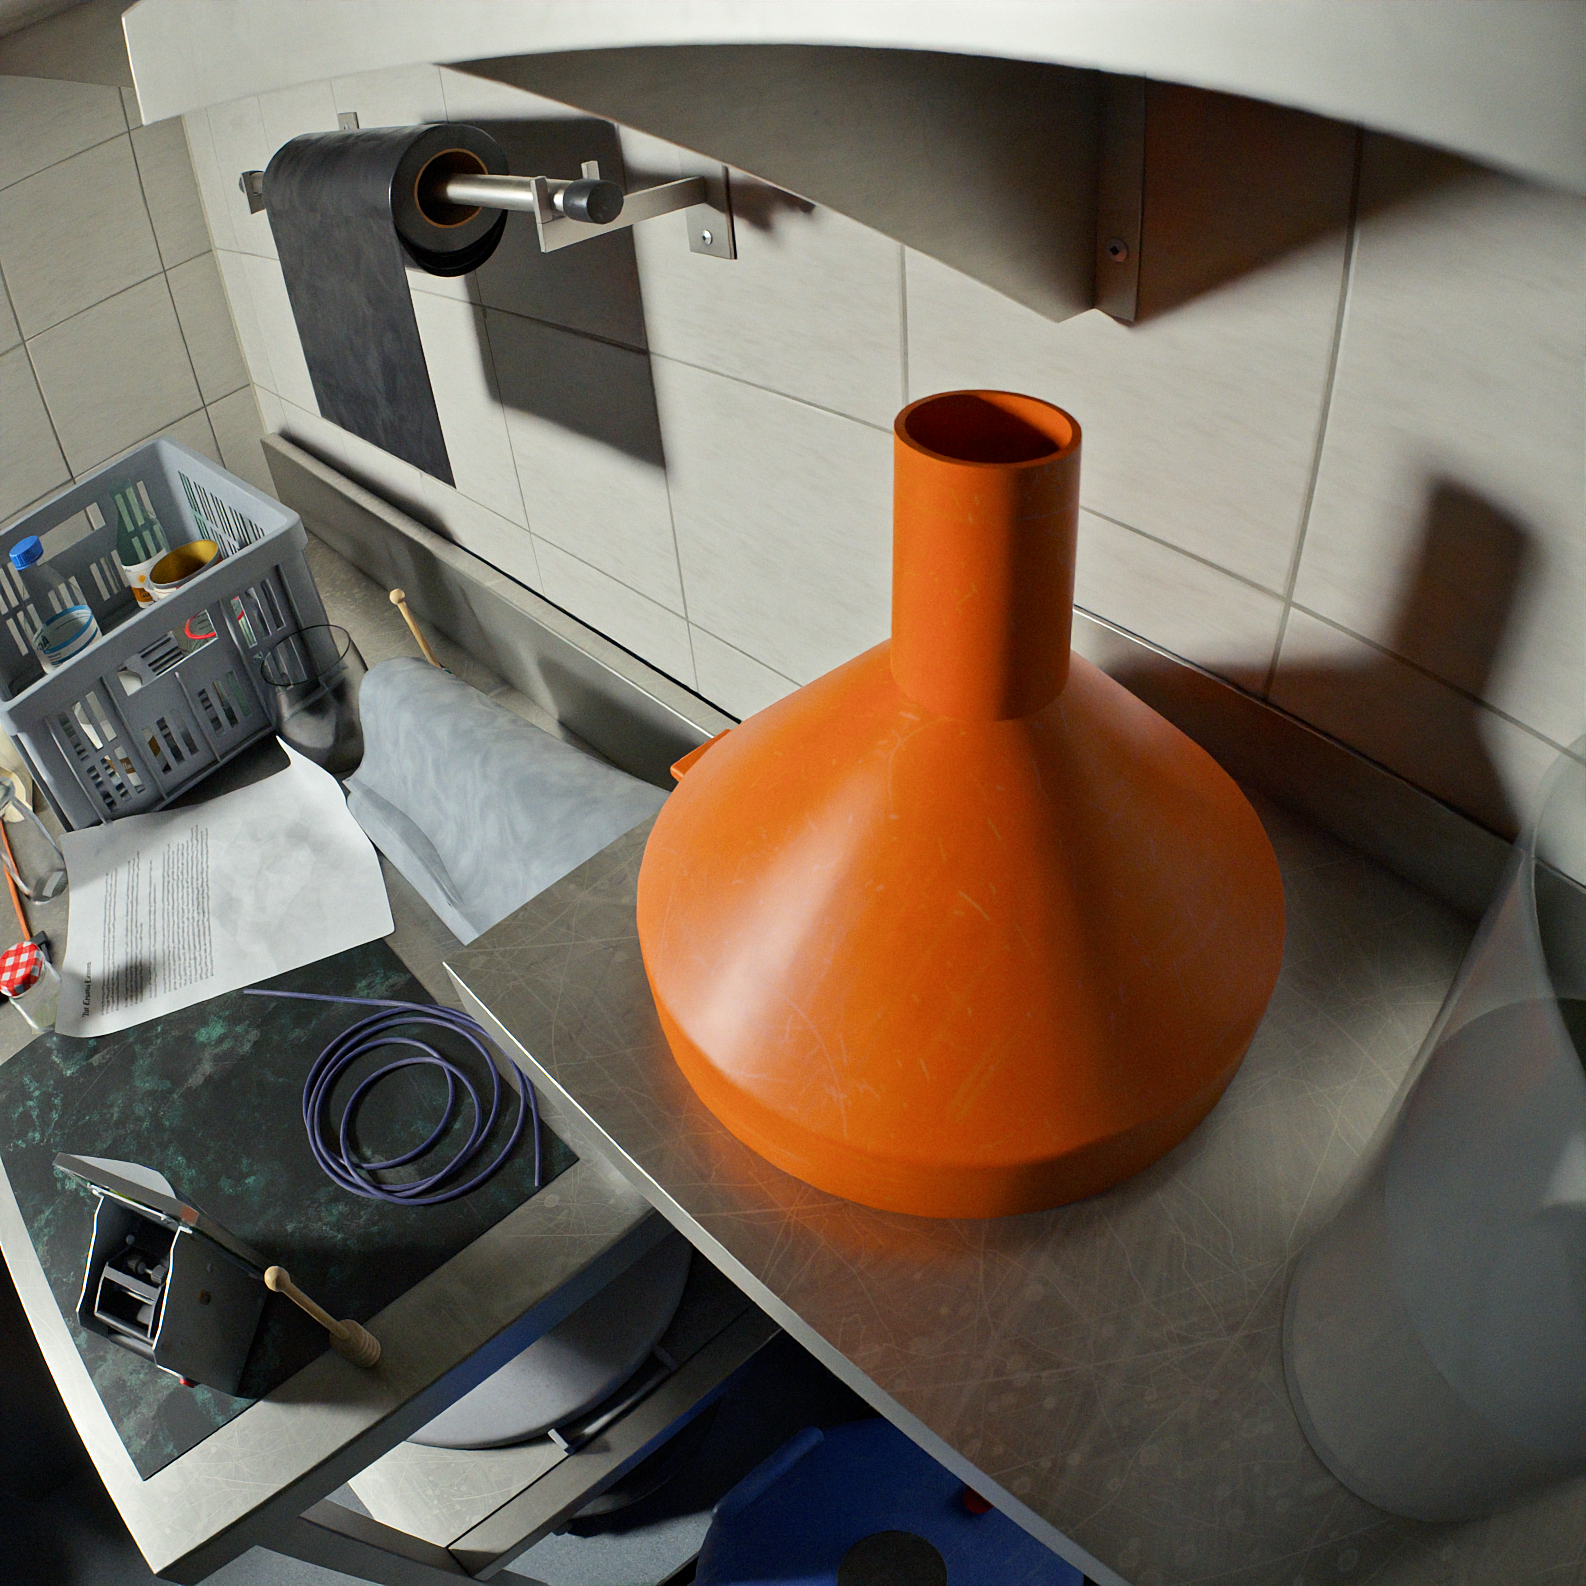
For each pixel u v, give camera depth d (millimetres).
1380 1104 307
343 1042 654
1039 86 271
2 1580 951
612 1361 882
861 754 289
